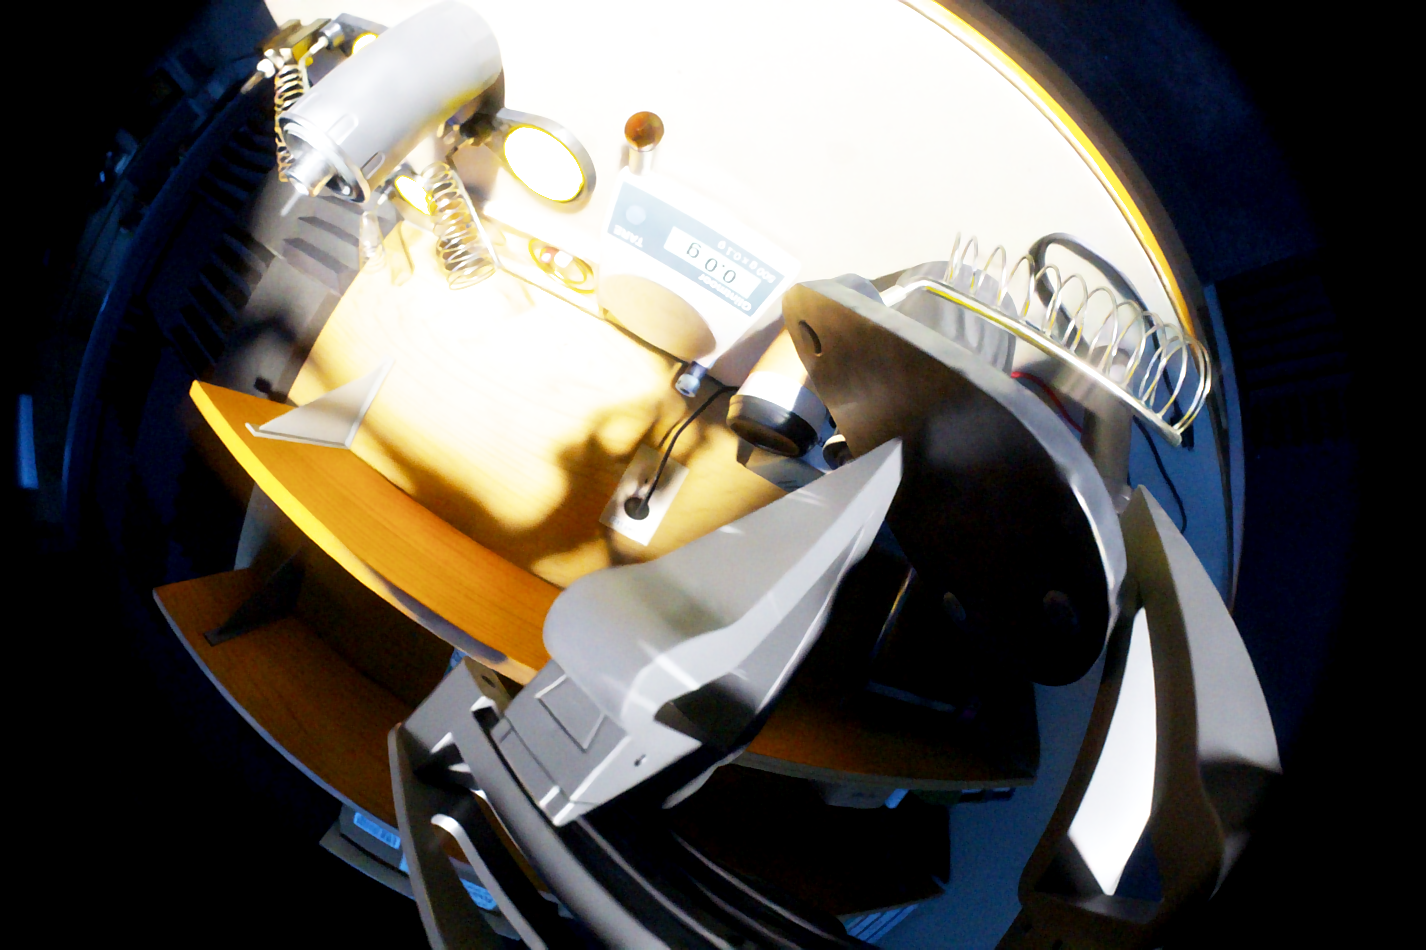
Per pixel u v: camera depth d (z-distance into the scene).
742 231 0.210
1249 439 0.204
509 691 0.432
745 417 0.236
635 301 0.299
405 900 0.294
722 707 0.068
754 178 0.177
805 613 0.070
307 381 0.398
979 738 0.459
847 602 0.527
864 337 0.073
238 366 0.344
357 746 0.265
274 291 0.360
